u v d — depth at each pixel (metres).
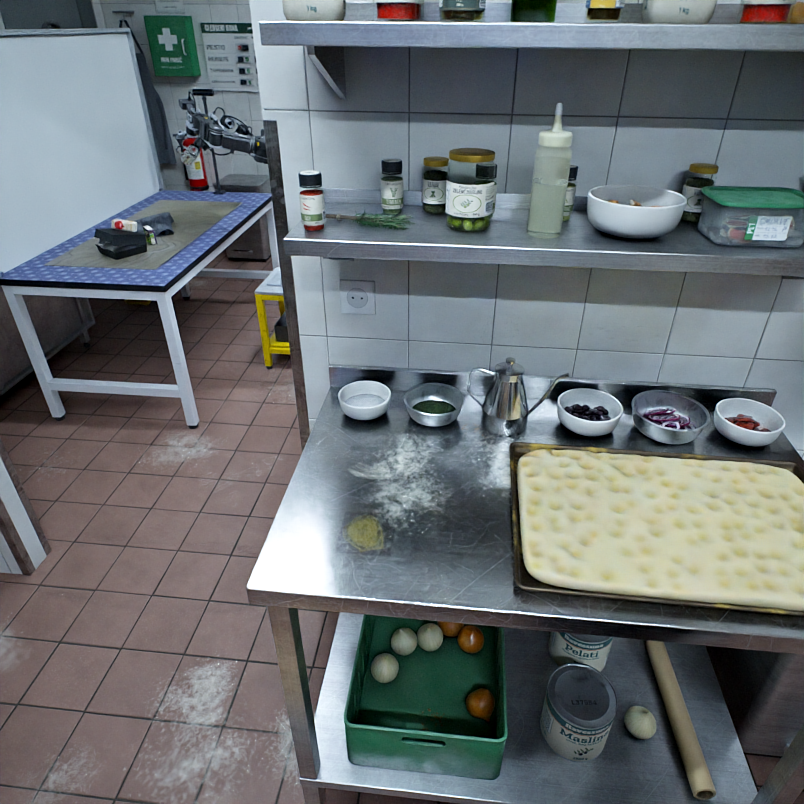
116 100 3.296
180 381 2.714
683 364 1.402
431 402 1.427
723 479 1.182
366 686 1.539
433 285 1.360
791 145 1.133
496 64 1.111
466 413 1.413
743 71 1.077
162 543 2.233
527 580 0.989
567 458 1.230
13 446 2.737
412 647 1.591
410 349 1.456
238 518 2.349
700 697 1.527
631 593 0.954
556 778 1.361
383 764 1.366
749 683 1.508
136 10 4.289
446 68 1.123
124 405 3.032
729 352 1.374
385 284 1.371
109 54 3.210
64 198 2.916
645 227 1.012
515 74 1.119
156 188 3.771
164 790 1.517
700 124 1.130
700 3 0.851
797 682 1.387
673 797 1.329
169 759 1.580
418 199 1.249
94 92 3.101
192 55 4.319
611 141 1.161
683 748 1.382
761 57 1.063
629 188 1.132
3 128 2.512
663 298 1.321
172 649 1.857
